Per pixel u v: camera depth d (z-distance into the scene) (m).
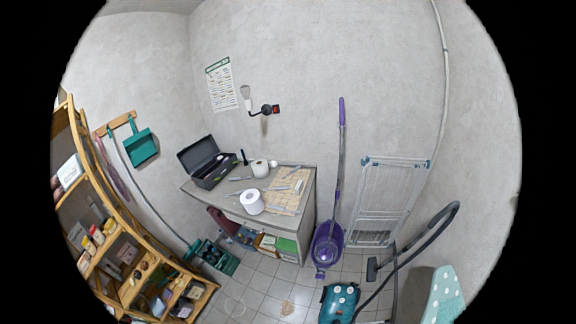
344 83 0.630
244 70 0.772
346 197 1.010
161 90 0.664
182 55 0.735
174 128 0.847
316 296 0.693
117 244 0.247
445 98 0.357
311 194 0.902
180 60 0.737
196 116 1.048
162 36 0.469
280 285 0.832
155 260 0.357
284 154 1.007
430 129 0.515
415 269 0.413
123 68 0.291
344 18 0.422
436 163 0.534
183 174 0.954
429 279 0.224
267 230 0.659
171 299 0.311
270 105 0.849
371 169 0.817
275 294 0.750
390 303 0.390
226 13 0.547
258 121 0.941
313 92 0.718
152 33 0.369
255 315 0.549
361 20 0.393
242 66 0.760
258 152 1.086
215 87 0.907
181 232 0.856
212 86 0.911
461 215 0.216
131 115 0.463
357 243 1.081
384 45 0.425
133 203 0.485
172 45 0.600
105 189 0.278
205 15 0.567
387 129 0.655
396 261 0.706
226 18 0.573
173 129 0.839
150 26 0.312
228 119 1.024
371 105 0.631
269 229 0.643
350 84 0.621
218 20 0.589
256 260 1.086
